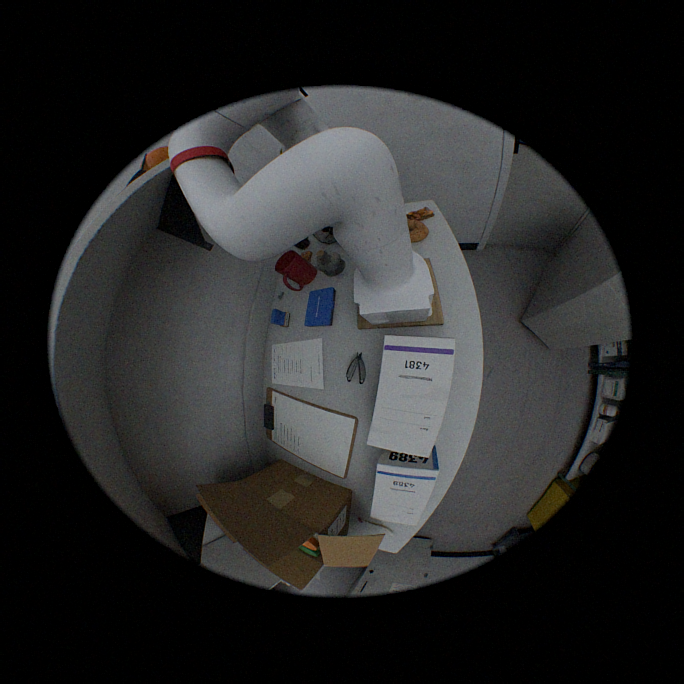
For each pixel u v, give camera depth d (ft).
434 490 0.545
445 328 0.760
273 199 0.191
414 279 0.612
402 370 0.616
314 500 0.674
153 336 0.617
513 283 2.213
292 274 1.153
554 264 1.102
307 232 0.319
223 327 1.170
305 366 1.204
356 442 0.899
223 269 1.092
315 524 0.428
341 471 0.888
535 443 1.247
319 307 1.150
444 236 0.784
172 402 0.697
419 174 1.193
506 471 1.415
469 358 0.669
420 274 0.605
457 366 0.698
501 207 1.211
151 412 0.520
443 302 0.778
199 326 0.963
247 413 1.246
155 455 0.404
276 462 1.142
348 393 0.994
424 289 0.591
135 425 0.368
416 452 0.506
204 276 0.942
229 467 0.953
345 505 0.684
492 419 2.158
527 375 1.888
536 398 1.621
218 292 1.091
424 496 0.403
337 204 0.225
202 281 0.935
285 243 0.338
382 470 0.552
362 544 0.296
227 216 0.214
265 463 1.283
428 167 0.987
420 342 0.596
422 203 0.874
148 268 0.494
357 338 1.025
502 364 2.298
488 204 1.240
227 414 1.126
